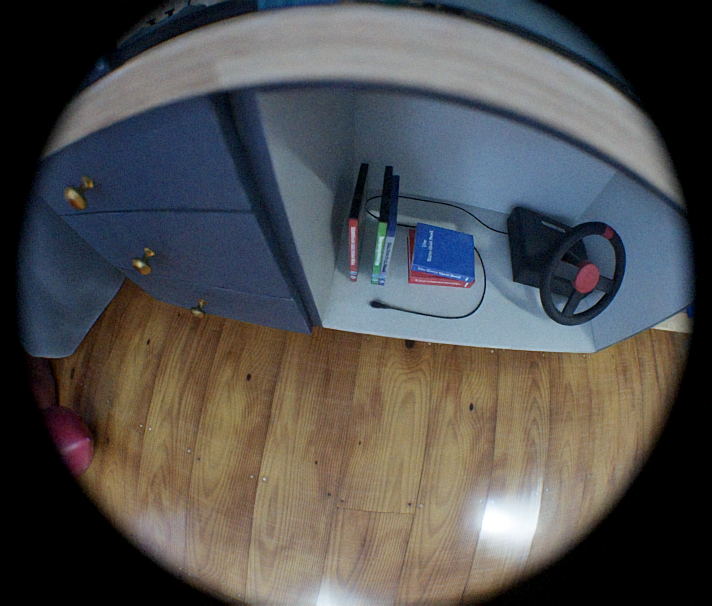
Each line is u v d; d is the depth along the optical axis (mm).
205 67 75
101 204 192
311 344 566
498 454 440
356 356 555
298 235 261
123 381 491
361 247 537
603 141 70
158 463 405
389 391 519
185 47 63
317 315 444
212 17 142
